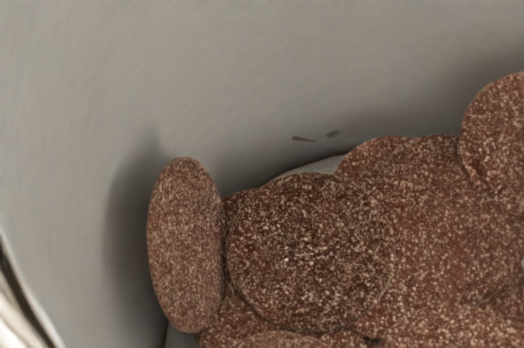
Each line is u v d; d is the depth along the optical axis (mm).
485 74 816
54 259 610
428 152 817
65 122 634
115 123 704
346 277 768
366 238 777
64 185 639
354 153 816
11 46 547
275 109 828
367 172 812
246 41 767
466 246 779
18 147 562
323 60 809
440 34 798
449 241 780
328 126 859
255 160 851
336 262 771
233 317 767
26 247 539
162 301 705
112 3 645
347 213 783
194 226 747
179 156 787
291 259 773
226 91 786
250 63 783
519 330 760
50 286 574
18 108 561
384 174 804
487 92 774
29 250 545
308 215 783
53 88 612
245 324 765
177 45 723
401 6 781
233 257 774
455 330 755
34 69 583
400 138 827
